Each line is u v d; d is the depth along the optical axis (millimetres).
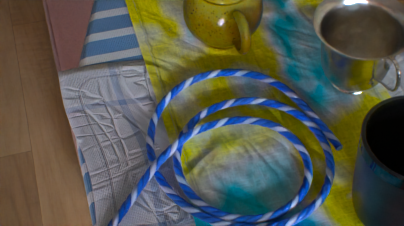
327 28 641
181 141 600
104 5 737
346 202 575
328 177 583
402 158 564
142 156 608
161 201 578
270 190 584
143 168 600
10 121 1796
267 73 670
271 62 679
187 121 632
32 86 1874
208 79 666
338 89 653
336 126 628
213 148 612
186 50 691
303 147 603
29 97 1849
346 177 592
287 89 646
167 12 728
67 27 1444
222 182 589
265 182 589
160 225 563
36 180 1677
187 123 623
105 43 700
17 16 2053
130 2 739
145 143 618
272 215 560
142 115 639
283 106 634
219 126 624
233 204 575
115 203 577
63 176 1684
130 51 693
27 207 1629
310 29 710
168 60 682
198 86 660
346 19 648
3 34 2004
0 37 1996
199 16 656
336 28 651
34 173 1691
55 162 1712
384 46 649
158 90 657
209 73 661
